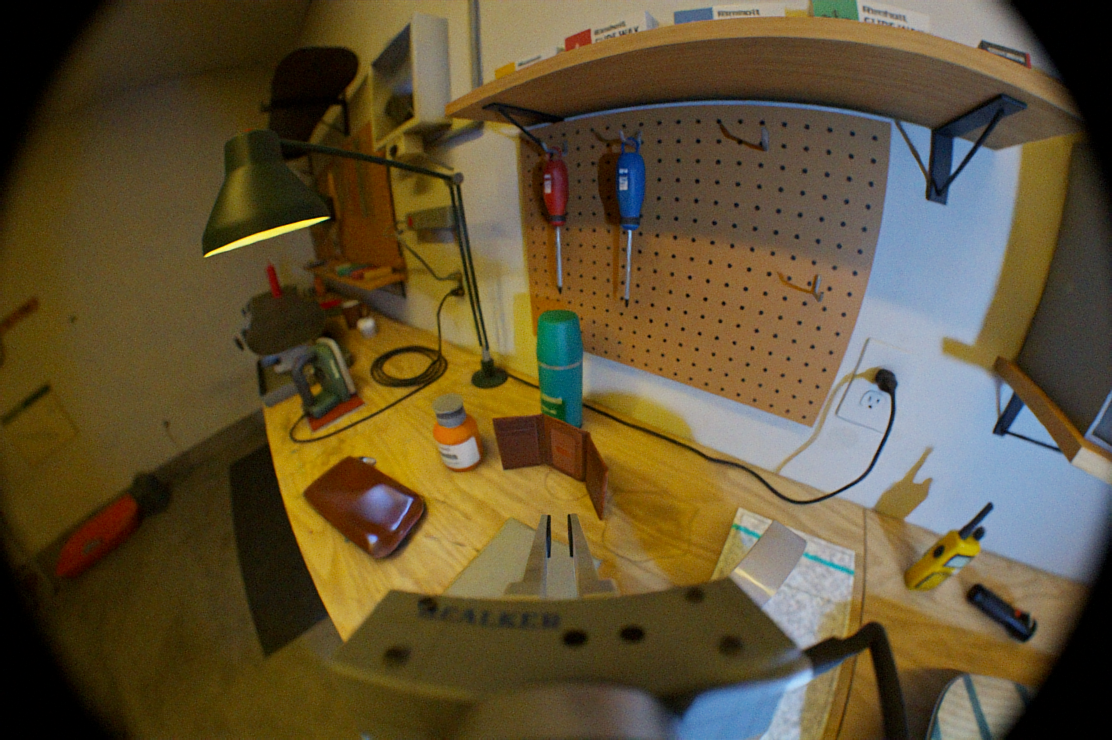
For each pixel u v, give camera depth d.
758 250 0.307
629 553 0.342
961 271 0.157
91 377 0.673
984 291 0.140
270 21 0.654
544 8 0.306
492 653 0.059
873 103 0.139
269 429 0.554
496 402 0.638
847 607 0.208
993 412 0.154
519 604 0.081
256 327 0.800
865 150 0.177
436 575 0.319
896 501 0.283
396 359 0.832
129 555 0.636
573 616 0.074
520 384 0.693
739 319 0.359
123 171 0.564
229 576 0.841
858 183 0.199
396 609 0.072
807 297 0.290
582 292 0.506
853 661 0.154
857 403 0.298
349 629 0.241
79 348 0.575
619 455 0.493
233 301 1.513
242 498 1.265
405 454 0.507
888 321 0.243
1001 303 0.125
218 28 0.467
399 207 0.811
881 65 0.085
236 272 1.476
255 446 1.681
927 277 0.191
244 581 0.846
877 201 0.192
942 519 0.224
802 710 0.132
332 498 0.375
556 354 0.452
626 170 0.321
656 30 0.155
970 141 0.092
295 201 0.209
